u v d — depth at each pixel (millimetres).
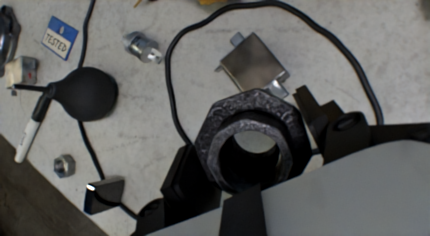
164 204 110
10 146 1959
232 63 289
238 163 139
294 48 289
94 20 424
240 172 133
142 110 377
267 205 61
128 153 387
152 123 370
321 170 62
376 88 250
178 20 355
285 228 50
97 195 343
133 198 381
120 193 380
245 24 314
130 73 388
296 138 125
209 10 335
